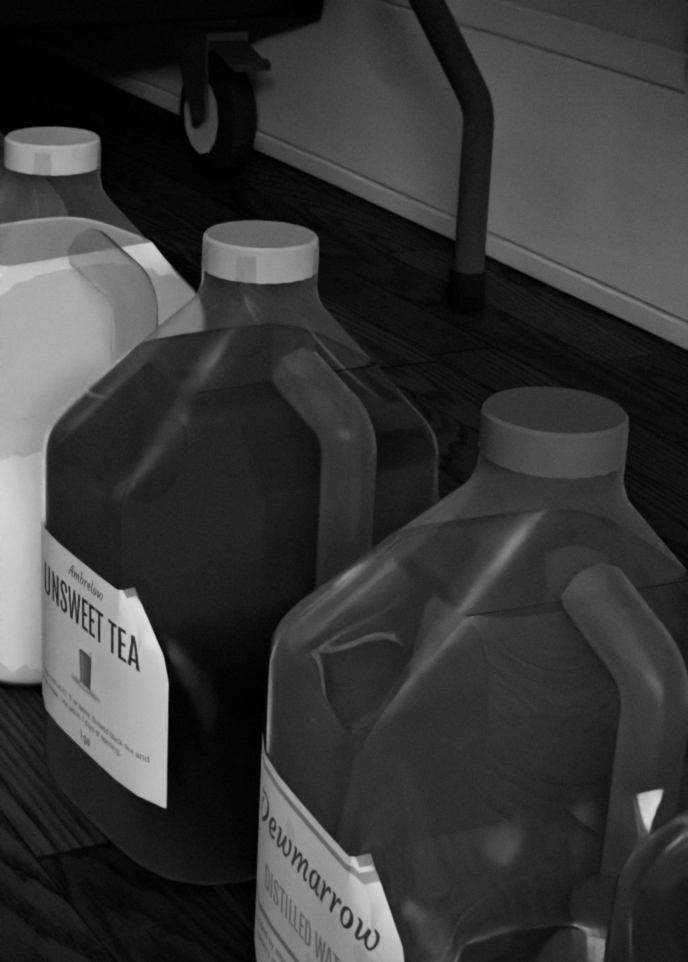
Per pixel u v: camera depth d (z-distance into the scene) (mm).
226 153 1971
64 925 810
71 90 2423
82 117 2276
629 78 1587
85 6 1831
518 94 1722
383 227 1872
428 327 1589
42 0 1809
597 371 1508
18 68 2548
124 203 1913
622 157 1609
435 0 1525
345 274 1718
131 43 2402
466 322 1607
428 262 1767
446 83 1818
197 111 1992
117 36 2436
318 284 1686
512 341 1566
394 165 1916
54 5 1817
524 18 1705
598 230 1650
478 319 1616
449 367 1499
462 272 1628
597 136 1633
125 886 840
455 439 1358
